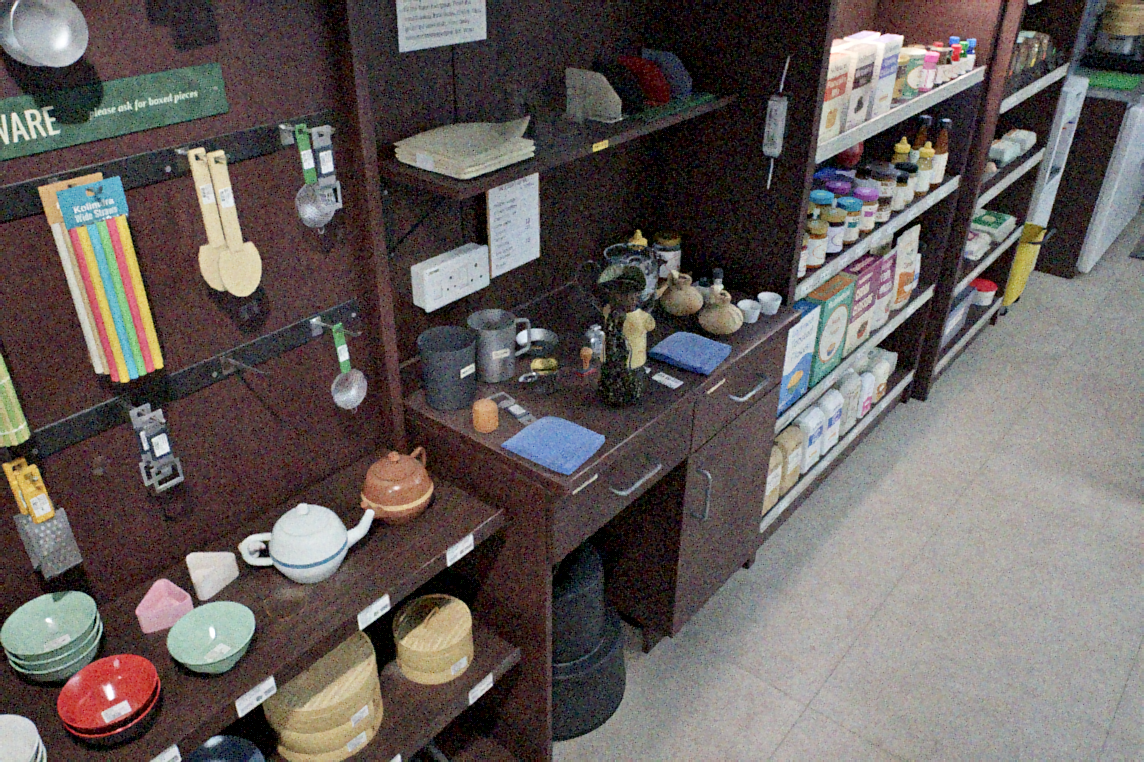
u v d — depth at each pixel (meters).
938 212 3.090
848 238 2.460
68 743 1.206
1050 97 3.534
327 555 1.438
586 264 2.183
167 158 1.258
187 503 1.486
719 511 2.253
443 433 1.748
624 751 2.127
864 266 2.663
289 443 1.613
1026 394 3.535
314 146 1.330
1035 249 4.041
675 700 2.255
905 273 2.989
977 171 3.013
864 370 3.225
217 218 1.294
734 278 2.282
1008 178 3.325
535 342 1.981
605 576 2.360
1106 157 4.171
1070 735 2.178
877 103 2.265
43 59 1.012
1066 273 4.481
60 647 1.224
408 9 1.521
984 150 2.973
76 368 1.264
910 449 3.205
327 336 1.599
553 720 2.117
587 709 2.130
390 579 1.479
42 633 1.295
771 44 1.975
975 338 3.915
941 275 3.233
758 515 2.490
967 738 2.168
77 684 1.204
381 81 1.531
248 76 1.317
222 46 1.272
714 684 2.300
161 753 1.183
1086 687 2.303
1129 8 4.347
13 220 1.136
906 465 3.121
